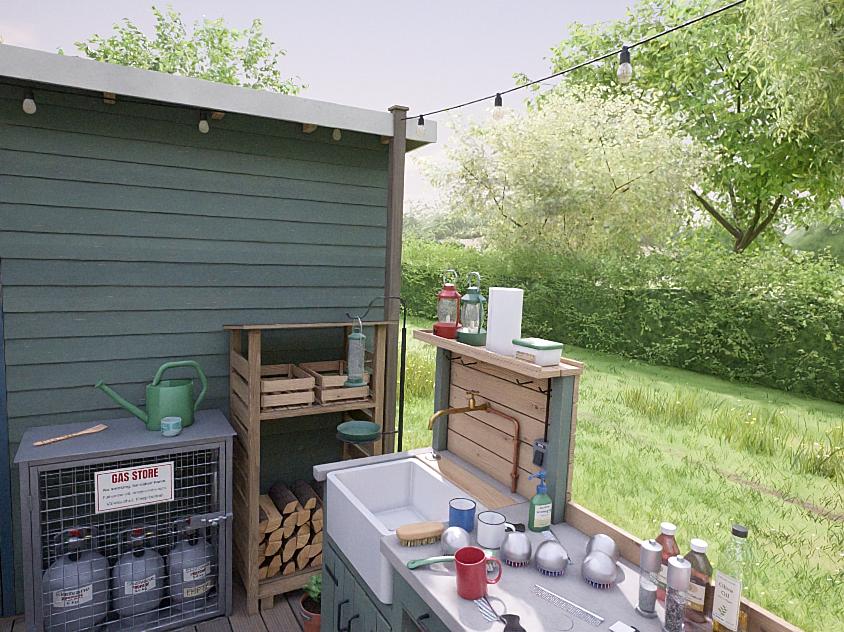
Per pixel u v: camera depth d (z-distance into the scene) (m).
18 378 2.536
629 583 1.527
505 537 1.617
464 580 1.416
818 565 3.946
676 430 6.874
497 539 1.667
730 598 1.287
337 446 3.364
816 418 7.482
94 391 2.692
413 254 18.124
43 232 2.518
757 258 10.163
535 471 1.983
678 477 5.492
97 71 2.334
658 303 11.018
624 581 1.535
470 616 1.360
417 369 9.193
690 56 18.820
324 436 3.311
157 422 2.565
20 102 2.423
